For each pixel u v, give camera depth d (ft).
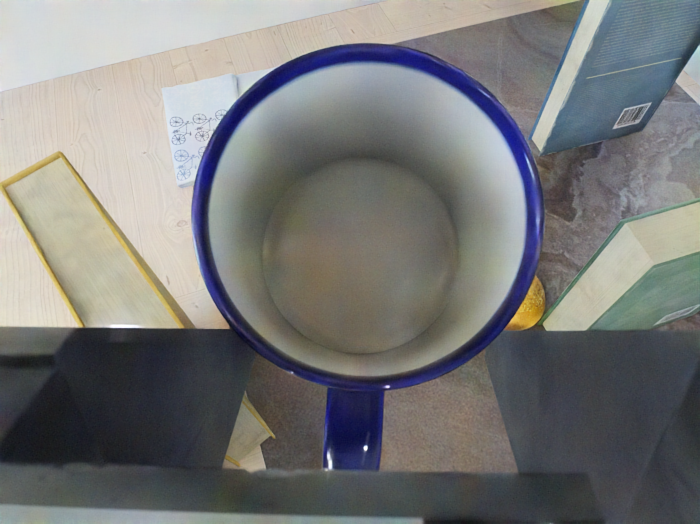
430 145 0.565
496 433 1.497
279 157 0.562
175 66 2.386
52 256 0.882
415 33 2.490
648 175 2.000
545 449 0.318
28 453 0.166
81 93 2.300
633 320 1.458
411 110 0.508
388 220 0.695
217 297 0.390
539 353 0.331
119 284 0.849
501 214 0.482
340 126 0.567
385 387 0.383
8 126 2.198
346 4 2.575
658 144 2.086
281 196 0.676
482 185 0.516
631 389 0.213
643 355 0.204
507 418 0.407
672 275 1.171
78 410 0.194
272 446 1.487
